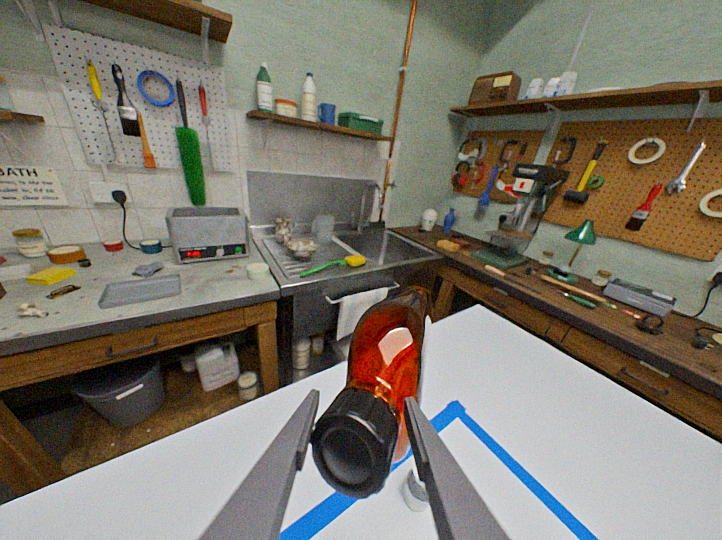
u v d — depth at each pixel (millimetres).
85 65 780
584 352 950
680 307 1081
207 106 993
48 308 641
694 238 1008
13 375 586
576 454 500
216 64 968
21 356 580
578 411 598
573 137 1287
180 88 900
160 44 864
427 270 1372
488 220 1795
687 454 522
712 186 951
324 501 388
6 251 876
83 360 656
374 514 380
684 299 1068
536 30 1379
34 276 728
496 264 1319
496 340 825
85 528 327
